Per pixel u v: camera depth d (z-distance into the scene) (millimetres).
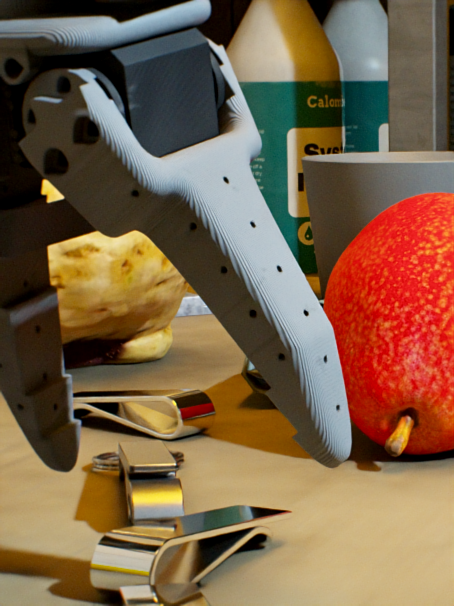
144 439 508
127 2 336
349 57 1194
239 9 1529
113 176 314
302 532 400
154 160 315
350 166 757
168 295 626
